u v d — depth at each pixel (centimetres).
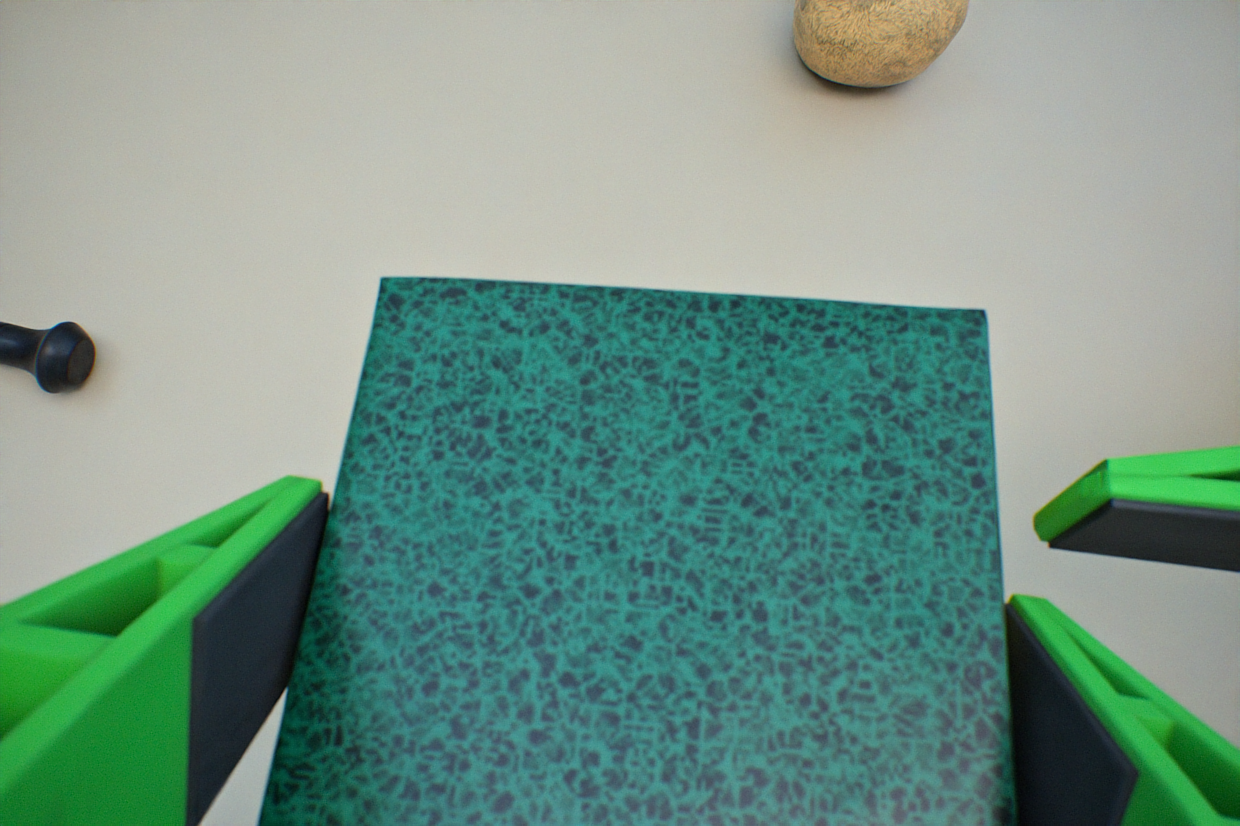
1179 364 29.1
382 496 10.2
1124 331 29.3
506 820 8.9
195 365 24.2
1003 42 33.5
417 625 9.6
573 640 9.5
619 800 8.9
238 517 9.3
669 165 29.0
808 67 30.4
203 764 8.1
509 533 10.0
